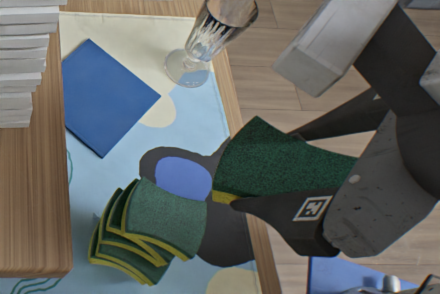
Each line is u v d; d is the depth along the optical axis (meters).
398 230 0.271
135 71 0.922
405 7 2.288
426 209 0.271
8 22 0.239
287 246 1.746
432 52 0.266
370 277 0.914
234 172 0.400
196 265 0.773
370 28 0.254
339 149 1.937
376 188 0.273
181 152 0.857
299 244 0.301
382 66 0.263
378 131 0.308
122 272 0.758
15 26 0.244
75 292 0.739
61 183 0.328
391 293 0.815
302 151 0.397
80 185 0.814
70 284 0.744
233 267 0.777
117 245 0.690
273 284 0.771
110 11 0.980
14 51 0.262
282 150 0.402
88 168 0.829
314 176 0.383
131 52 0.940
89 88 0.887
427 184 0.268
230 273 0.772
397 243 1.787
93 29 0.956
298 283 1.692
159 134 0.869
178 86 0.915
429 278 0.752
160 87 0.912
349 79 2.091
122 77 0.903
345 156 0.387
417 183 0.273
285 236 0.308
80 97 0.877
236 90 2.016
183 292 0.754
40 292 0.735
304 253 0.303
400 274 1.738
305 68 0.253
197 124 0.884
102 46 0.940
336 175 0.380
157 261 0.672
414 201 0.271
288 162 0.395
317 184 0.379
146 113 0.885
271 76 2.062
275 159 0.399
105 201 0.806
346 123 0.366
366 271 0.918
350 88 2.071
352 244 0.275
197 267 0.772
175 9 0.997
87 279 0.749
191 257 0.618
